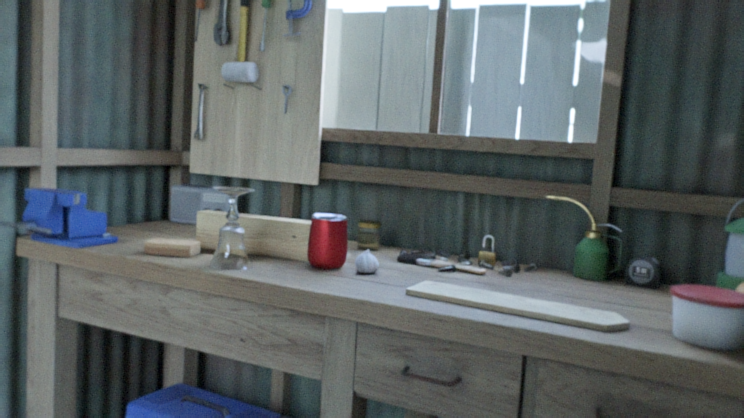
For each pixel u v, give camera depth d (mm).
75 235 1532
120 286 1505
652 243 1583
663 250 1585
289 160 1927
